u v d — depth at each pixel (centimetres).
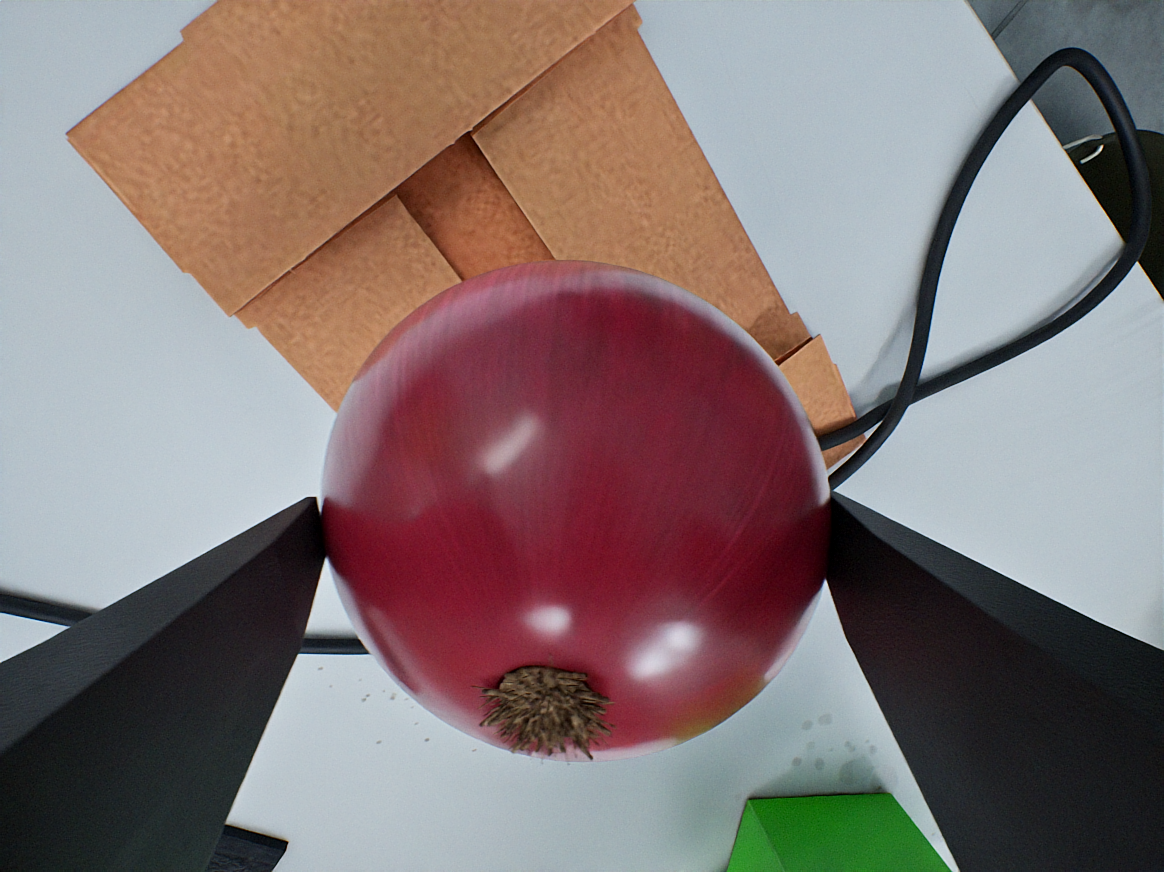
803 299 21.0
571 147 17.7
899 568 7.8
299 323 18.0
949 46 19.2
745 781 27.9
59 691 5.3
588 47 17.1
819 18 18.3
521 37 16.0
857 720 28.0
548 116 17.3
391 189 16.4
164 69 15.5
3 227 16.2
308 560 9.1
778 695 26.6
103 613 6.4
